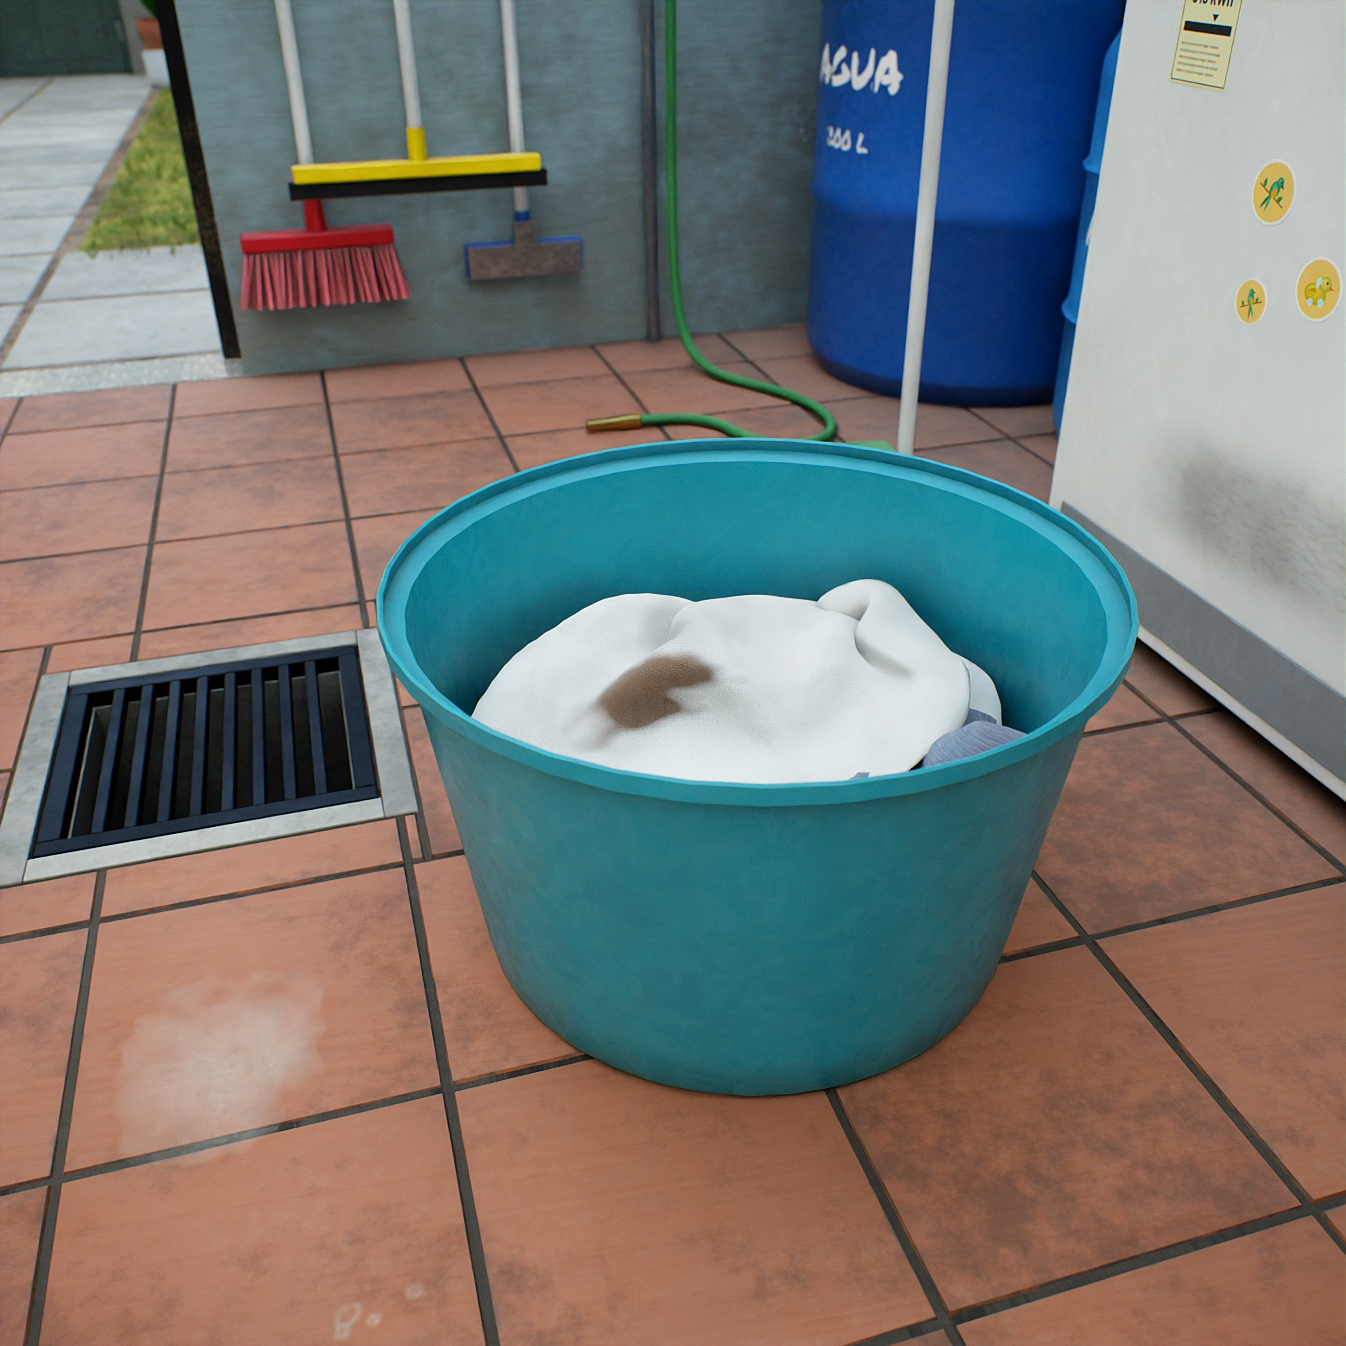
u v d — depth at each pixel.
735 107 2.251
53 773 1.184
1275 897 1.022
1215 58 1.083
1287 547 1.091
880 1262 0.744
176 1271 0.743
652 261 2.304
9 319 2.560
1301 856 1.062
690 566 1.114
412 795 1.147
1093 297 1.303
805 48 2.236
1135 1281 0.731
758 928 0.733
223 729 1.248
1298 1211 0.774
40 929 1.000
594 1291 0.731
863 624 0.969
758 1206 0.777
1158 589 1.270
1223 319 1.124
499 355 2.322
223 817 1.123
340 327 2.241
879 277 1.999
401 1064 0.877
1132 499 1.292
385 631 0.794
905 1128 0.826
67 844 1.092
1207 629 1.207
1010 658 0.990
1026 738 0.683
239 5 1.961
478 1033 0.900
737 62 2.215
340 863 1.065
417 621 0.883
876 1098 0.847
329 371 2.248
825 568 1.104
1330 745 1.075
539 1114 0.840
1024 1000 0.924
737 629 0.955
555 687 0.955
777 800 0.652
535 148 2.188
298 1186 0.792
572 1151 0.814
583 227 2.278
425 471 1.831
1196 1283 0.730
